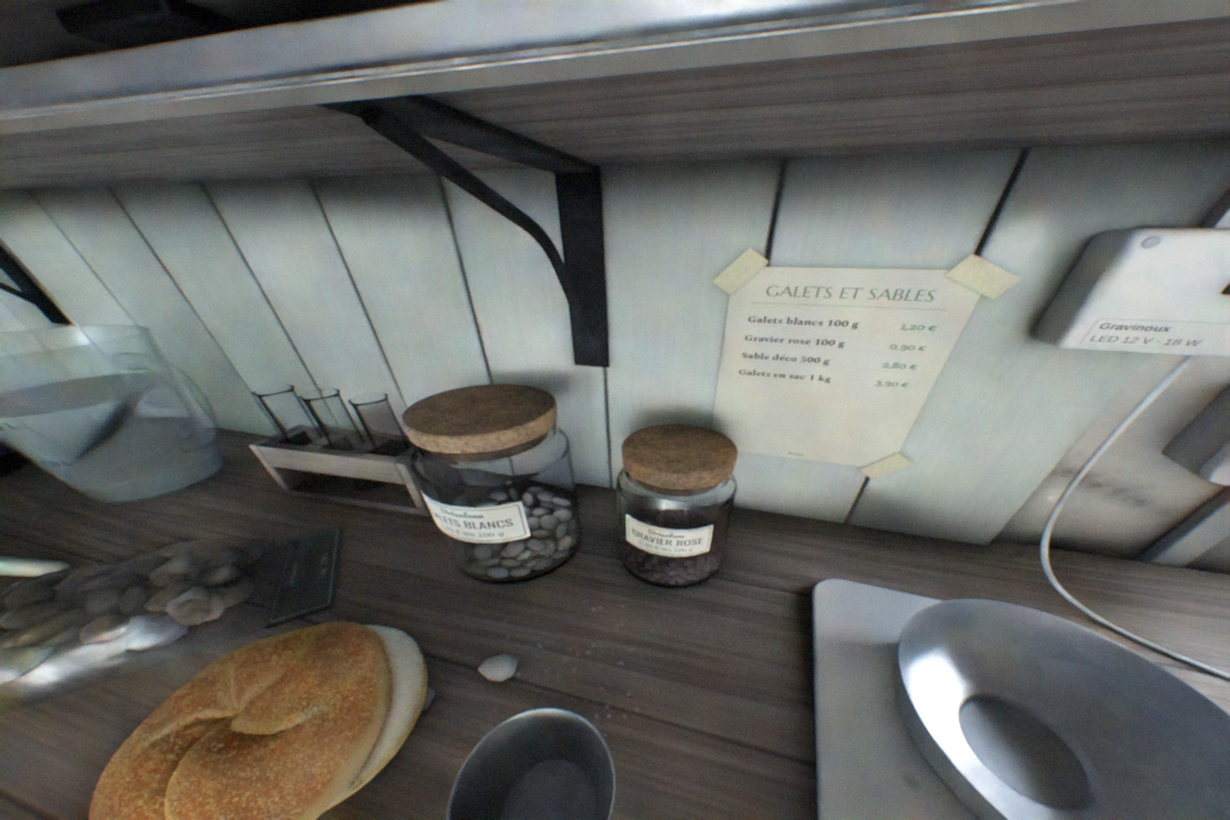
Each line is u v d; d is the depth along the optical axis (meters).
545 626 0.263
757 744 0.202
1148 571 0.307
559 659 0.242
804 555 0.322
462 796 0.155
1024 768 0.179
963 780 0.146
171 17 0.070
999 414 0.266
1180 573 0.305
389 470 0.336
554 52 0.066
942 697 0.202
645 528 0.255
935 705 0.198
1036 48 0.088
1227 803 0.155
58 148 0.190
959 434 0.281
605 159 0.216
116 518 0.363
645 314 0.286
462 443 0.217
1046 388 0.249
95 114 0.097
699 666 0.239
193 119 0.143
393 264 0.315
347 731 0.173
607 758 0.163
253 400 0.474
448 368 0.366
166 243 0.362
